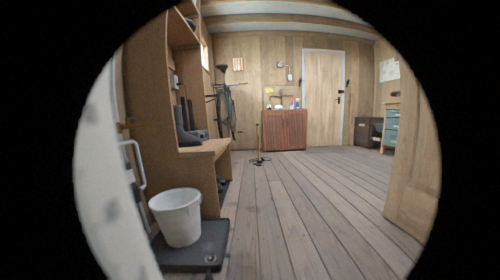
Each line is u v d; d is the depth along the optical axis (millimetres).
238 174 1897
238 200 1272
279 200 1230
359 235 797
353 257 665
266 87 3199
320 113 3410
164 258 662
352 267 615
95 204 137
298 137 3091
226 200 1269
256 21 2396
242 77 3150
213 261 650
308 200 1208
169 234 695
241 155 3003
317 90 3269
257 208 1130
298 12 2299
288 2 2026
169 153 871
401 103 732
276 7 2175
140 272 199
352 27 2409
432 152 595
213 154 878
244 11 2267
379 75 3028
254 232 883
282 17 2366
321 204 1140
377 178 1556
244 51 3004
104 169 160
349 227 869
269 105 2952
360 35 2865
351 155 2615
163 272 629
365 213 987
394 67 2553
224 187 1518
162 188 929
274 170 1988
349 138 3484
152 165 886
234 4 2055
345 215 987
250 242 808
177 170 900
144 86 762
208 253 697
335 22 2390
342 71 3160
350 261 646
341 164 2114
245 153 3181
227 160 1610
